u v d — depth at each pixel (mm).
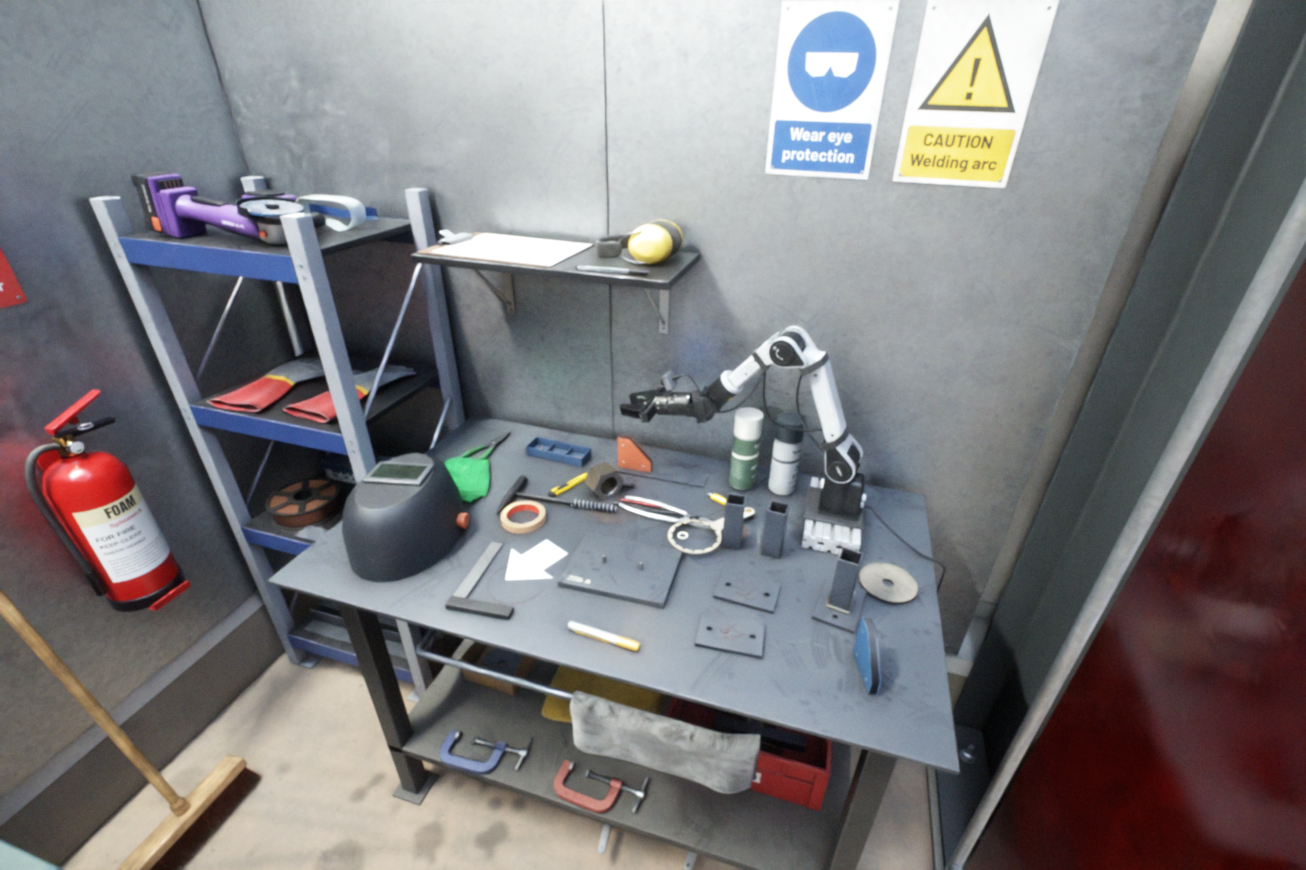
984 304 1285
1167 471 780
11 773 1362
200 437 1595
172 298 1529
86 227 1330
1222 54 1140
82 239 1327
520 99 1359
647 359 1585
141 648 1599
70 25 1245
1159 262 1146
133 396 1479
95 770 1558
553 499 1441
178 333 1557
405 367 1770
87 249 1339
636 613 1154
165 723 1721
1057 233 1184
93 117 1309
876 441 1509
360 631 1348
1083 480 1390
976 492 1497
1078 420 1334
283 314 1808
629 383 1636
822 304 1384
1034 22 1041
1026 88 1088
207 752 1779
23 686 1358
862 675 1034
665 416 1654
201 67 1503
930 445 1473
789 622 1143
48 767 1449
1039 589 1560
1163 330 1199
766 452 1616
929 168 1191
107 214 1307
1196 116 1193
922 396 1420
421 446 1986
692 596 1196
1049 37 1048
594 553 1277
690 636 1108
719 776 1089
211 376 1661
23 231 1229
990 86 1101
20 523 1304
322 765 1754
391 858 1548
